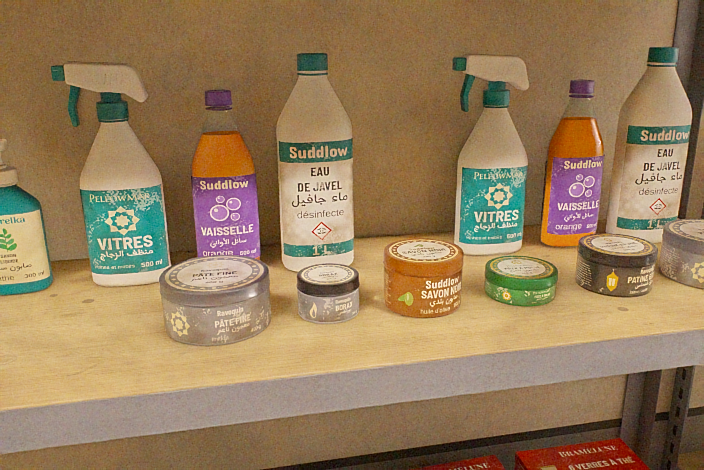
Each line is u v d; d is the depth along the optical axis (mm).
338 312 671
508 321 677
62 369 590
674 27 965
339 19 861
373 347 625
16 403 537
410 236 953
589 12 931
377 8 867
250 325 641
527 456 1057
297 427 1035
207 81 850
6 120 813
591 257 738
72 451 966
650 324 667
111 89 720
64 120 827
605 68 962
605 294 737
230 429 1011
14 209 727
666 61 846
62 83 814
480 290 756
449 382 612
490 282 729
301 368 587
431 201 967
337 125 768
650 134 859
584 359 638
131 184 741
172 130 859
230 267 679
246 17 836
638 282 727
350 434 1060
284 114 768
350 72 885
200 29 829
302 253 804
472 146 831
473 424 1107
